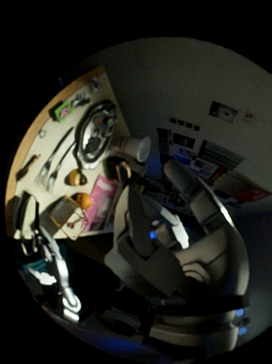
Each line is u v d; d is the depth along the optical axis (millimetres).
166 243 119
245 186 805
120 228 57
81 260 1202
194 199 110
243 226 1563
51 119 109
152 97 385
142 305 1467
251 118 284
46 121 99
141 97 393
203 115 410
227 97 257
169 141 716
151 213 129
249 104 228
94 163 360
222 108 321
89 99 165
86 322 582
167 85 298
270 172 500
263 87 104
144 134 722
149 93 361
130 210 59
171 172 105
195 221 2587
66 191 279
